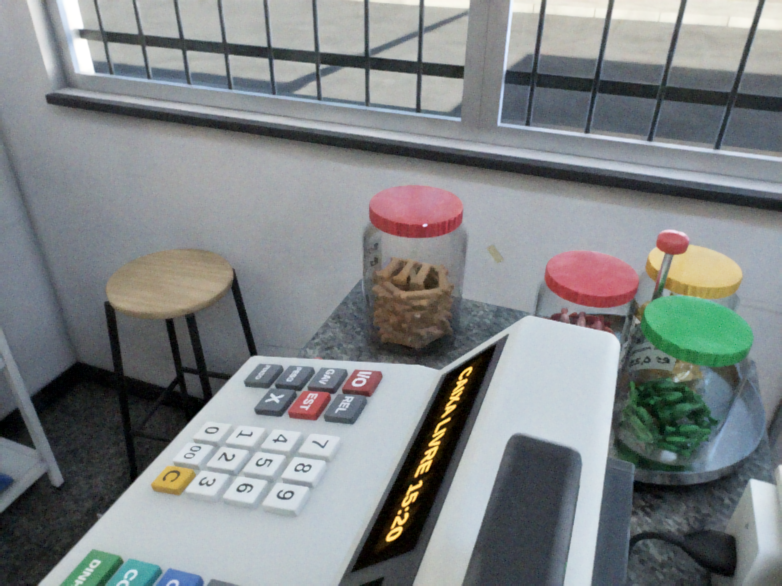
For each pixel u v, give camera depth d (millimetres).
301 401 545
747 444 688
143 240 1771
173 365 2020
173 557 427
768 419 1339
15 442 1825
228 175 1540
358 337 895
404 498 399
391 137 1335
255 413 556
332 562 400
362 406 527
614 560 481
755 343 1263
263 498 459
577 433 389
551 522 209
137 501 485
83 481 1856
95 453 1949
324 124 1405
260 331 1786
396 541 361
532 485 222
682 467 659
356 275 1553
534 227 1311
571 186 1238
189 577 400
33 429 1692
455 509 341
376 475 460
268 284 1679
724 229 1172
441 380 531
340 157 1397
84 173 1721
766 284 1195
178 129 1524
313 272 1599
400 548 350
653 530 627
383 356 859
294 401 559
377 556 364
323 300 1636
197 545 432
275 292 1685
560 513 213
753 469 695
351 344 881
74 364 2198
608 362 450
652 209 1202
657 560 598
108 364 2154
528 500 217
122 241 1806
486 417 404
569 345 465
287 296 1676
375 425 506
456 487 359
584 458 371
